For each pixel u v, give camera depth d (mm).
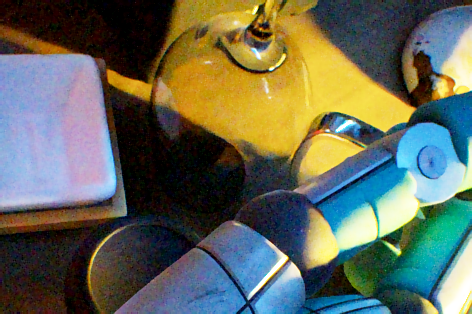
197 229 433
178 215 433
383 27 526
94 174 385
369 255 272
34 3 467
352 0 529
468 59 493
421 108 193
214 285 156
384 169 179
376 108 496
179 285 158
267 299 158
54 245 409
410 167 181
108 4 442
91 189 372
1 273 397
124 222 308
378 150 183
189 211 436
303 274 168
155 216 313
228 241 165
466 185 191
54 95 410
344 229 173
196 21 421
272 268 161
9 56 391
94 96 394
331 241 171
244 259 161
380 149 183
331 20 517
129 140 445
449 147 185
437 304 174
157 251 308
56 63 398
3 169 393
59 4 471
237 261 161
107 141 385
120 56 467
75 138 405
